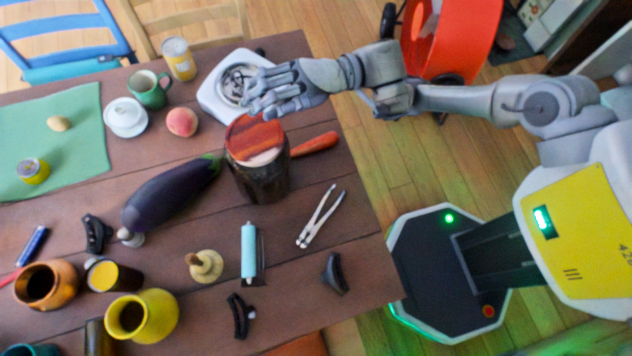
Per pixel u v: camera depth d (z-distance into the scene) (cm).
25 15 200.7
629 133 53.2
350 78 60.0
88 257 85.8
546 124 62.1
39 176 89.6
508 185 182.8
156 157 96.0
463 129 192.8
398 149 186.0
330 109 104.8
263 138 71.3
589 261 60.2
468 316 134.0
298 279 87.2
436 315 133.4
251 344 81.5
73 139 96.0
